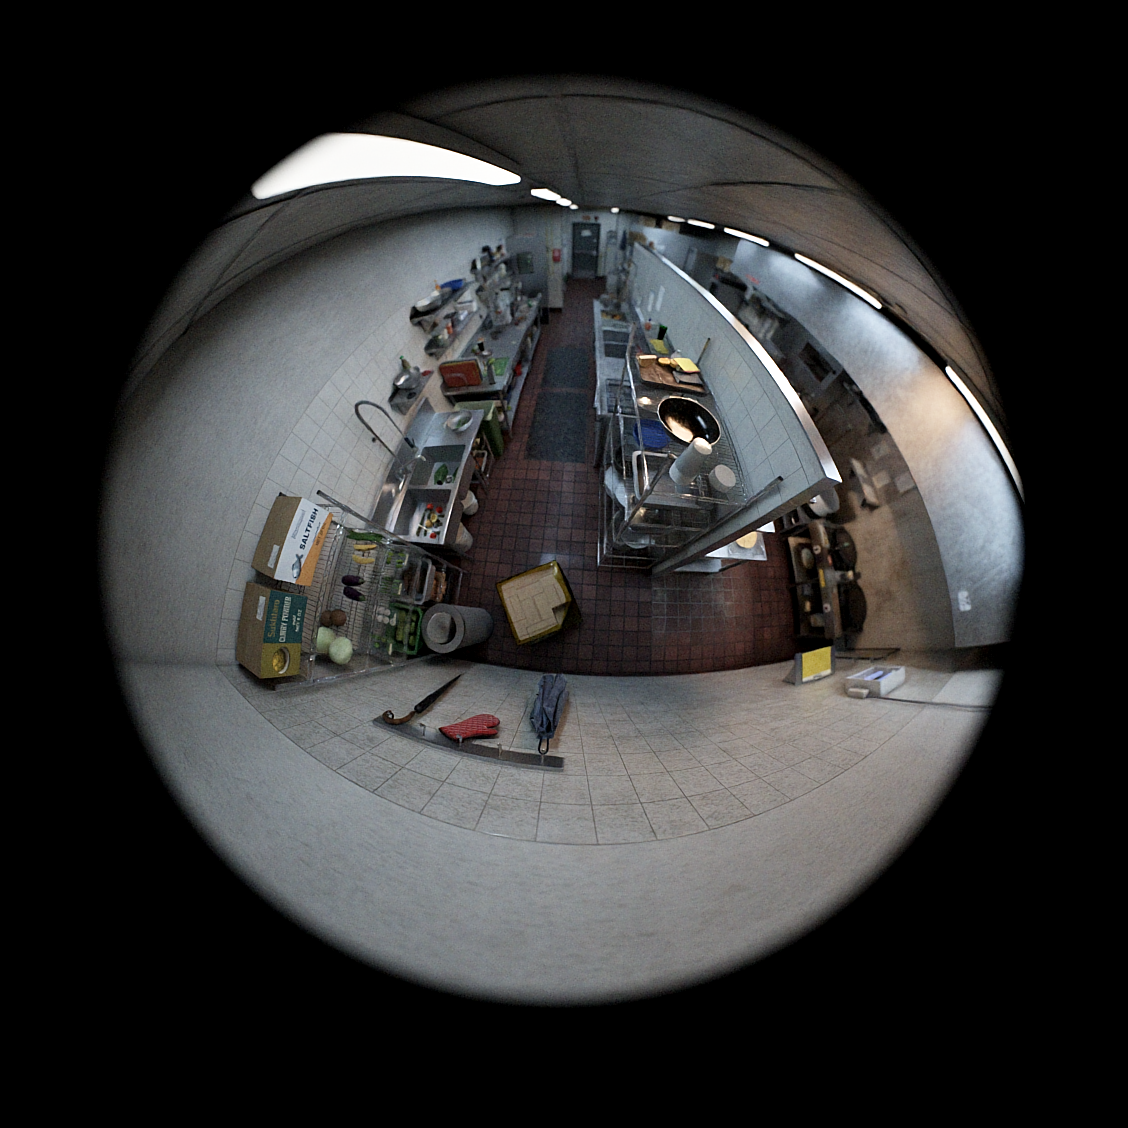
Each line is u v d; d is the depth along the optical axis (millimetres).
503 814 380
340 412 1097
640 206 1789
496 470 2961
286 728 369
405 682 1170
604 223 4123
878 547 1401
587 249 5141
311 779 258
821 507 1947
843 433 1795
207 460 368
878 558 1393
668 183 394
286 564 635
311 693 638
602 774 589
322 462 1046
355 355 1061
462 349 2479
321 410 949
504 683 1566
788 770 392
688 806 385
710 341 1134
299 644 659
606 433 2364
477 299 2446
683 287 1300
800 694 964
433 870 176
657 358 1230
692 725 909
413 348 1619
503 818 366
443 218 1131
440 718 856
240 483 552
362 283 835
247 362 416
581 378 3590
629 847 279
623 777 566
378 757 466
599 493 2637
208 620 383
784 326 2303
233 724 228
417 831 260
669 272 1471
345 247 560
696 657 2153
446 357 2186
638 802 436
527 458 3006
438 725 789
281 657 555
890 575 1215
